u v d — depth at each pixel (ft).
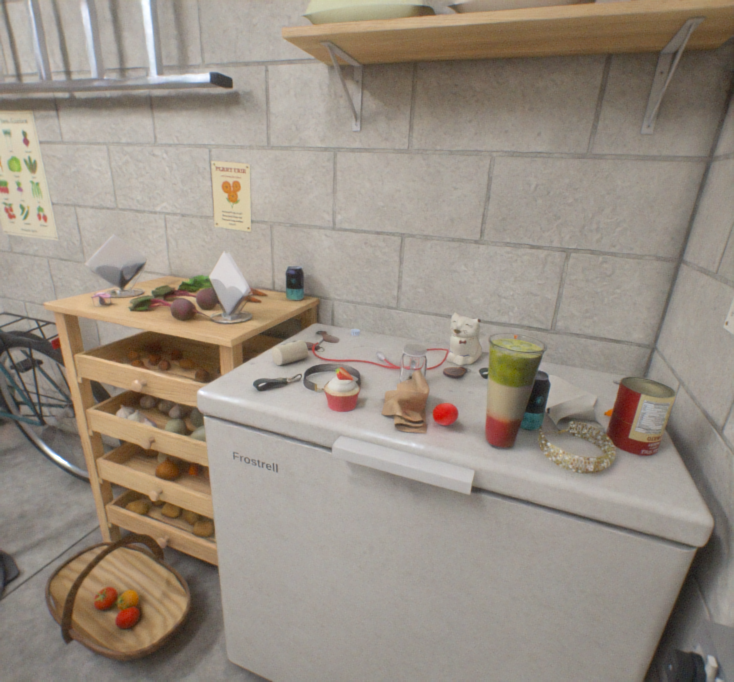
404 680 2.991
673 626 2.436
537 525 2.239
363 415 2.611
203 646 3.972
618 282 3.542
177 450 3.998
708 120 3.023
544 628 2.428
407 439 2.390
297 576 3.053
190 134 4.537
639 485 2.106
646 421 2.281
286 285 4.375
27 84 4.671
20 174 5.611
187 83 4.008
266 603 3.281
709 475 2.330
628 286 3.525
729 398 2.263
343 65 3.777
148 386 3.863
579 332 3.773
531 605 2.410
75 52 4.727
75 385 4.222
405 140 3.789
